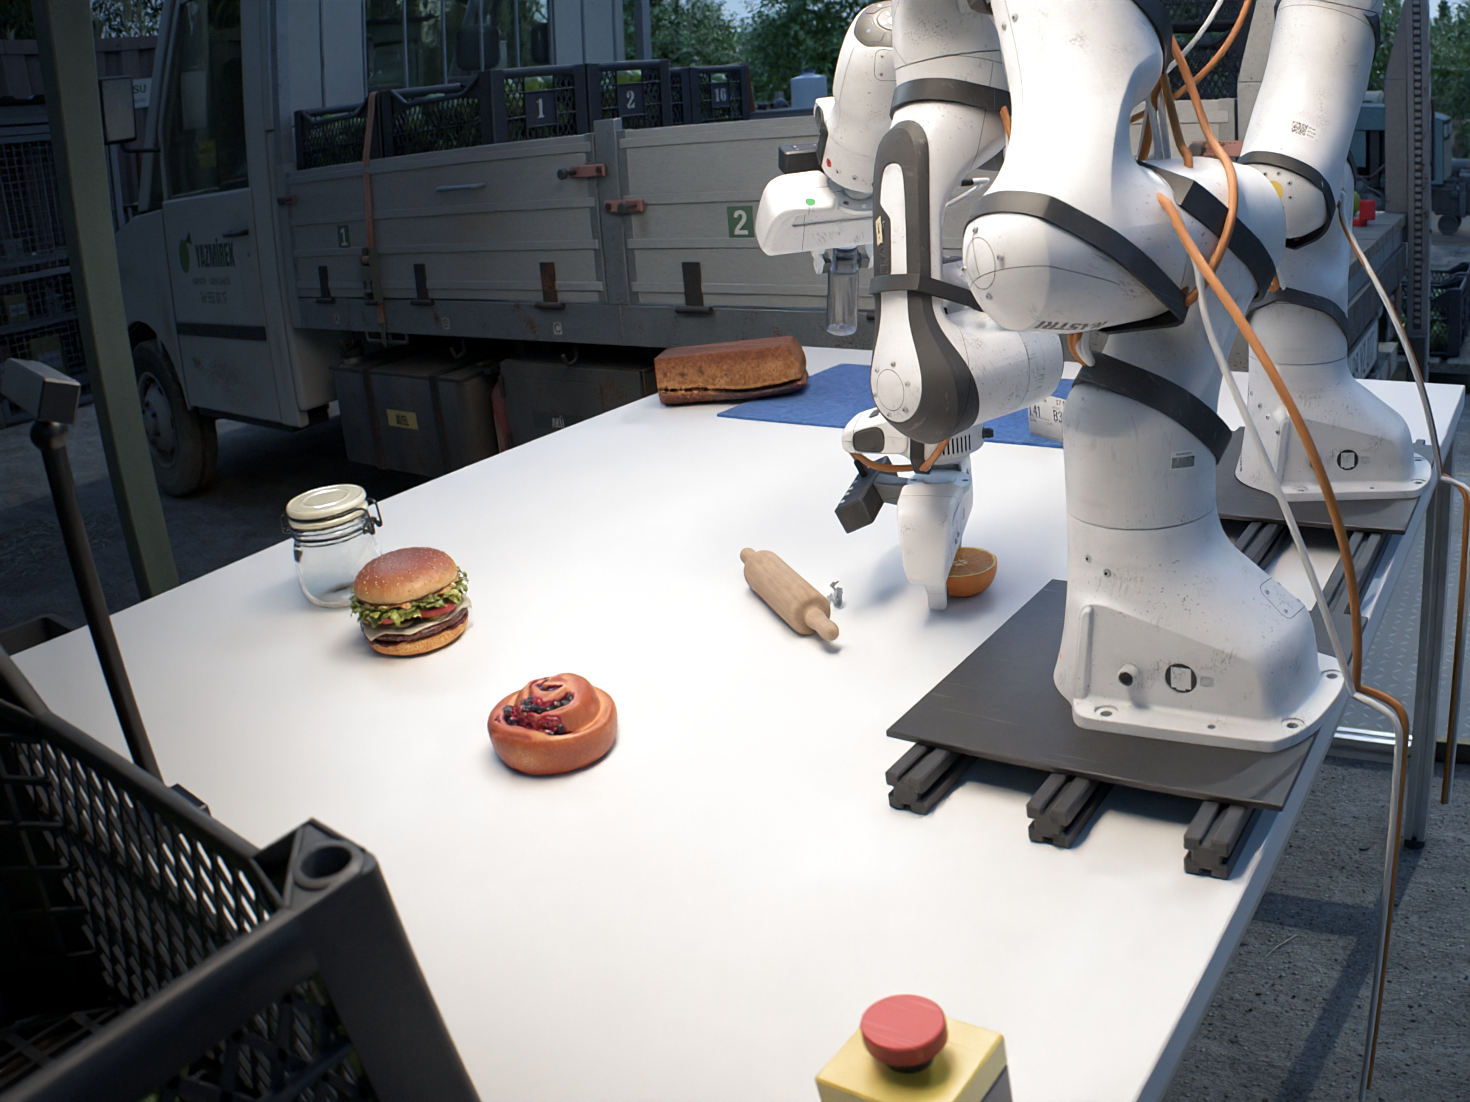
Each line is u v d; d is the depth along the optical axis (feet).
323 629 3.422
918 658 3.372
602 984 1.963
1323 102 3.941
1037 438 5.419
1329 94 3.946
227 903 1.455
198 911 1.525
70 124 5.234
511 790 2.610
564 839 2.431
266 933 1.021
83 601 2.065
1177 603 2.716
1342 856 6.657
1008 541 4.247
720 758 2.822
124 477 5.741
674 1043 1.827
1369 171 25.770
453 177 9.126
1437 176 24.384
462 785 2.608
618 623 3.587
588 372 9.300
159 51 11.128
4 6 29.068
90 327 5.502
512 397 9.713
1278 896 6.330
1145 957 2.110
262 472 14.267
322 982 1.086
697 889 2.293
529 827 2.463
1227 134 6.805
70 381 1.858
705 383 6.154
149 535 5.919
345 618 3.521
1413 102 12.188
